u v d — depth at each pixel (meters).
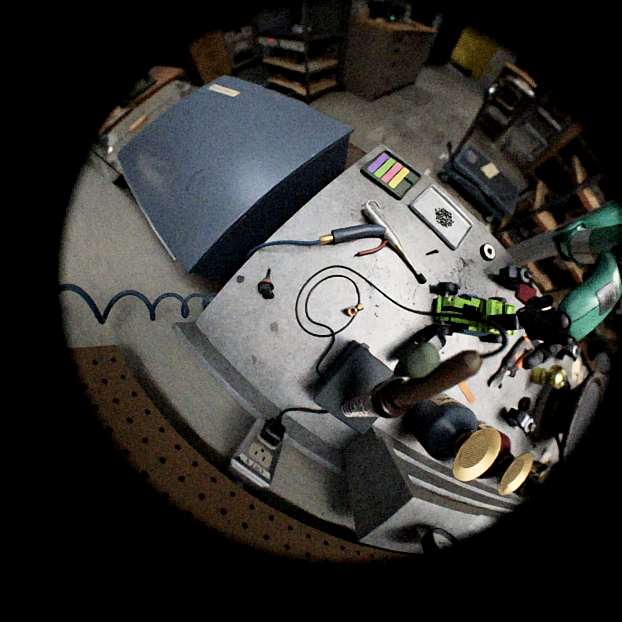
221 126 0.398
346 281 0.378
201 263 0.339
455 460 0.182
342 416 0.257
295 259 0.376
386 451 0.227
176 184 0.350
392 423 0.327
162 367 0.212
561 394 0.333
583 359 1.314
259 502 0.121
